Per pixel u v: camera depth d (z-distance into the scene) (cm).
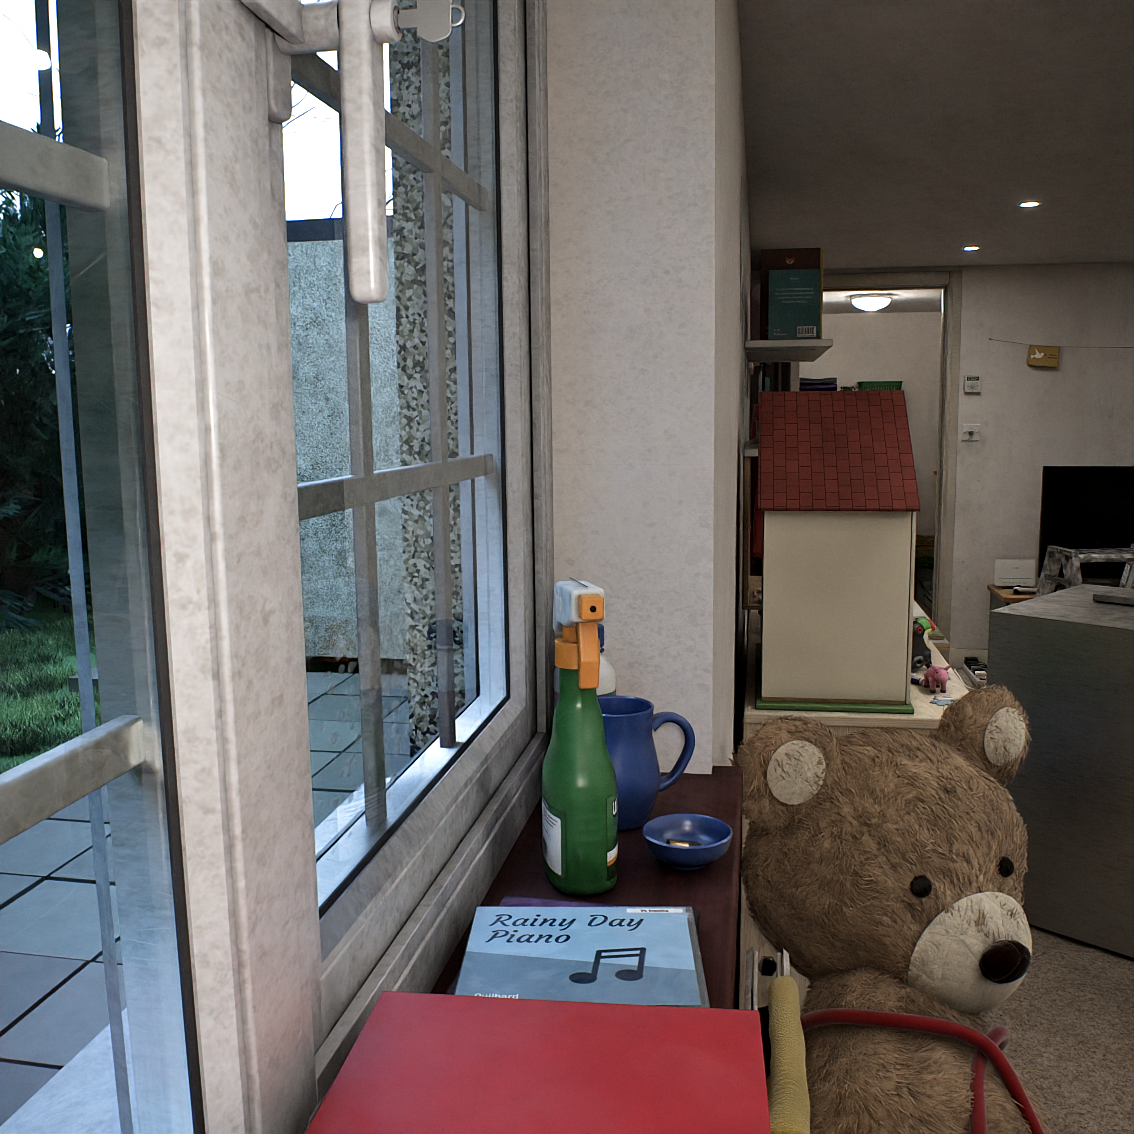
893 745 142.8
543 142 96.3
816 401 223.6
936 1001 129.6
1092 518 537.6
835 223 424.4
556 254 100.1
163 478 37.9
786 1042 107.0
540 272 96.8
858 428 216.2
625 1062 47.6
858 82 239.0
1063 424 554.0
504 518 95.4
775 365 573.3
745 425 352.4
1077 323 545.9
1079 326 545.9
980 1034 123.4
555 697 99.9
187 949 40.3
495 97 90.3
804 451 213.2
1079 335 546.5
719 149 107.2
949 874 132.4
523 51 93.3
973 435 561.6
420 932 64.1
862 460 209.4
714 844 81.0
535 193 95.4
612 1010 51.9
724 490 133.6
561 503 103.3
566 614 76.5
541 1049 48.7
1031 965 267.3
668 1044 49.0
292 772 46.0
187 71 36.9
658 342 99.6
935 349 823.2
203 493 38.7
